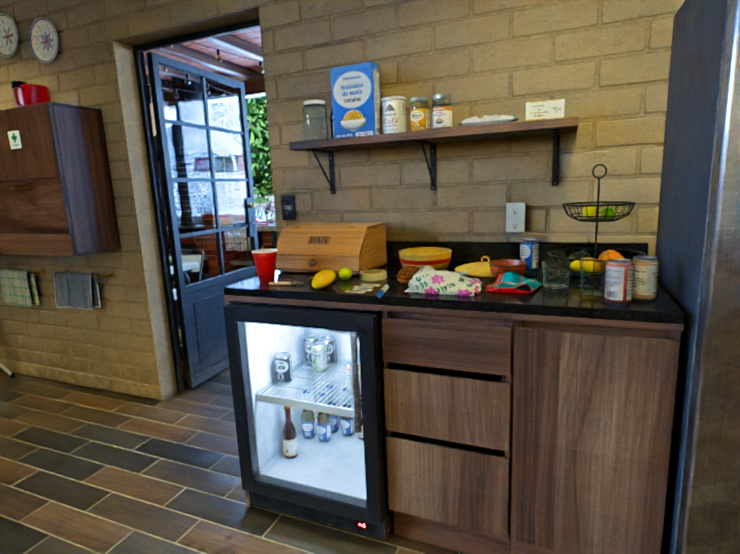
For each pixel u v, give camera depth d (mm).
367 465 1552
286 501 1772
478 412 1409
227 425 2541
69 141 2441
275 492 1740
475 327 1361
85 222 2538
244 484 1796
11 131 2484
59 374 3234
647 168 1643
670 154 1467
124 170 2624
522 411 1355
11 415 2770
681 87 1357
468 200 1909
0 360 3491
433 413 1469
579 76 1672
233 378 1712
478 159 1863
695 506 1138
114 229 2704
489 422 1401
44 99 2567
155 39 2493
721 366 1060
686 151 1274
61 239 2495
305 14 2029
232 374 1710
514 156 1811
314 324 1527
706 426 1095
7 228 2661
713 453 1100
